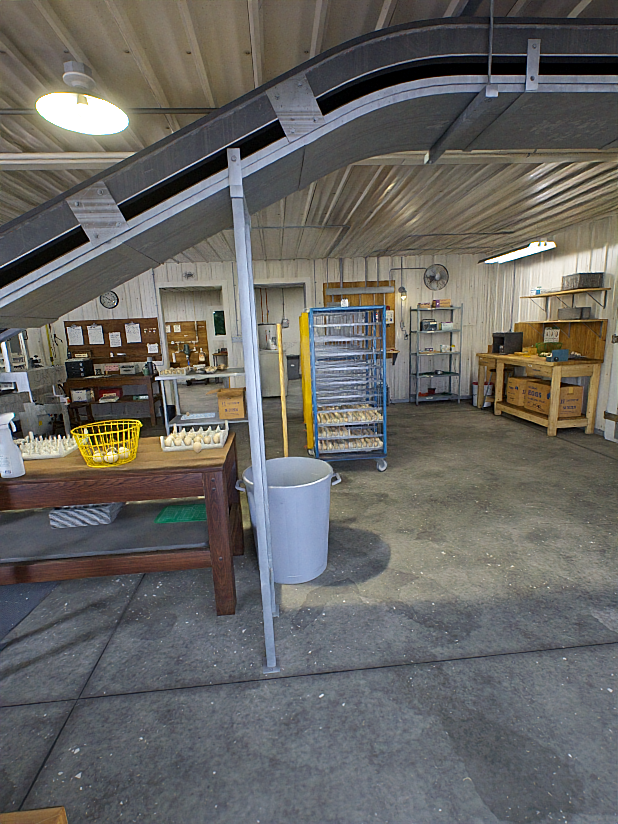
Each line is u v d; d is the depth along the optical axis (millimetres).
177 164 1283
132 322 6568
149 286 6526
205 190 1311
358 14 1433
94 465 1955
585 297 4857
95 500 1838
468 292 6960
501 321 6689
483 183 3290
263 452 1838
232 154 1283
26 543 2041
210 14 1402
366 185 3269
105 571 1915
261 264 6598
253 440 1483
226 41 1539
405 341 7041
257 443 1487
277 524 2132
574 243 5006
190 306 10859
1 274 1610
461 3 1379
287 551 2175
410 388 7195
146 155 1268
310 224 4424
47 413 4784
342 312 4177
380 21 1460
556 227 5103
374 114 1338
